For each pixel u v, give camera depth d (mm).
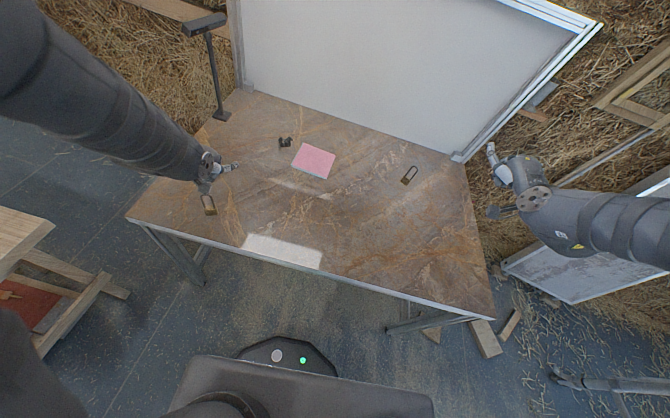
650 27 875
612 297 1949
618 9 869
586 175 1394
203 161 359
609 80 1006
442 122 1113
